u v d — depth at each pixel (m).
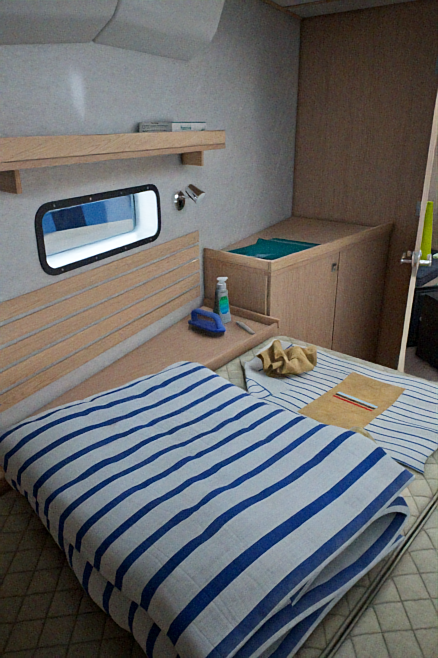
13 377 1.259
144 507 0.717
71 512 0.746
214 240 2.126
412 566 0.864
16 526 0.952
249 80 2.170
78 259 1.415
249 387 1.411
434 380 3.004
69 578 0.841
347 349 2.536
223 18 1.892
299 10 2.397
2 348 1.223
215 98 1.937
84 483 0.790
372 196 2.592
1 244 1.171
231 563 0.622
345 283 2.339
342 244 2.207
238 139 2.170
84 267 1.436
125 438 0.896
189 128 1.569
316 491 0.755
